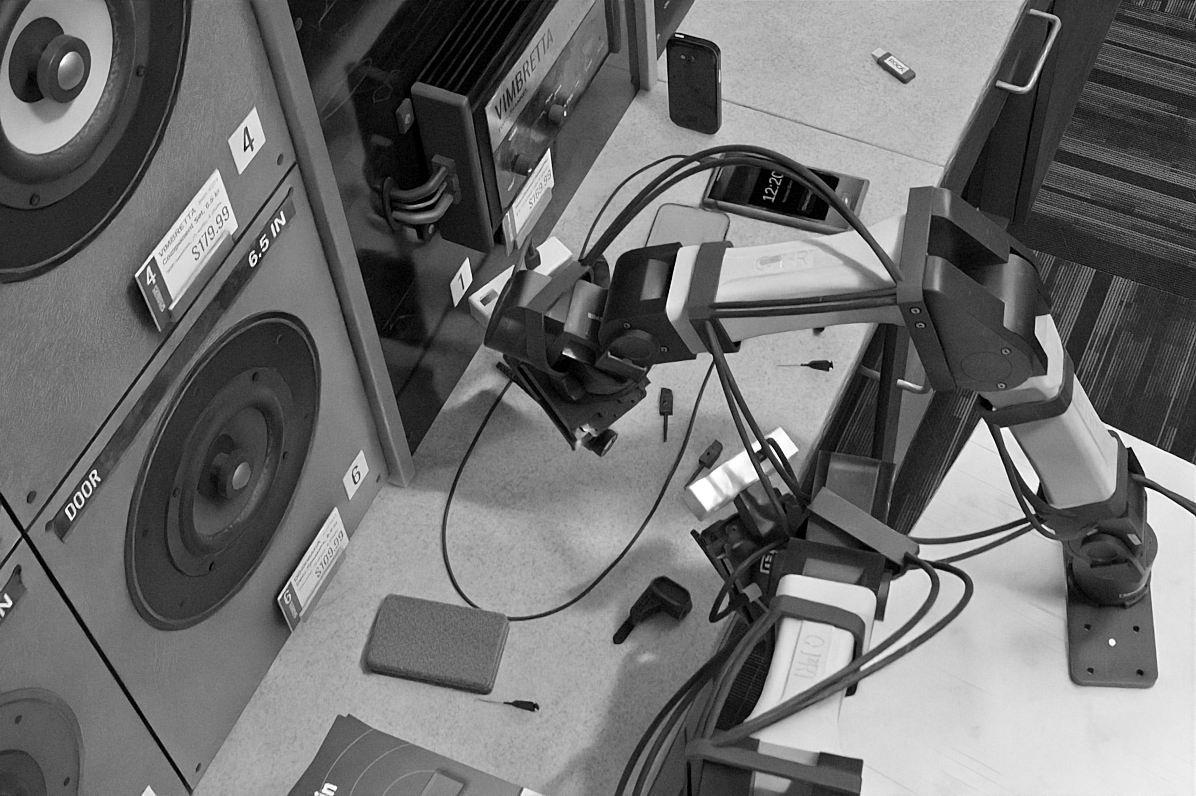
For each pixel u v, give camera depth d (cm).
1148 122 306.0
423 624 156.7
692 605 158.0
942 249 125.3
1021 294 124.9
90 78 105.2
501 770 150.5
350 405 152.5
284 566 150.9
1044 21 248.3
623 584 159.9
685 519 163.3
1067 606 151.9
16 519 112.6
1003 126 267.7
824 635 115.0
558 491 165.8
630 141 189.7
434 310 162.4
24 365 107.8
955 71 192.7
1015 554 155.7
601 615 158.3
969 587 111.7
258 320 132.5
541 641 157.2
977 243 124.1
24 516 112.9
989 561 155.4
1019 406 130.5
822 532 128.3
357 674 156.4
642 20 185.3
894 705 148.4
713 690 108.1
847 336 173.7
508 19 145.9
